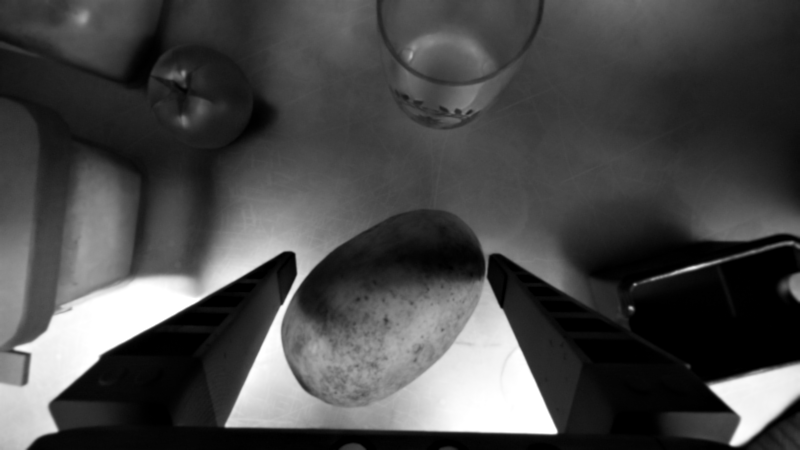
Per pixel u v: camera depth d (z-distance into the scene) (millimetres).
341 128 226
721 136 206
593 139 212
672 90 208
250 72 230
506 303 121
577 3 211
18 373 165
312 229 229
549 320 89
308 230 229
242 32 230
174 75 187
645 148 210
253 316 101
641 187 211
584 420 72
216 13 231
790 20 201
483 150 218
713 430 63
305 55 226
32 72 243
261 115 230
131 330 242
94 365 71
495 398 222
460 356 223
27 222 158
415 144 222
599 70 211
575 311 99
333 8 224
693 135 207
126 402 63
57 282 171
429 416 225
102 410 63
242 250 233
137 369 70
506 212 218
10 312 160
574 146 213
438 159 221
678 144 208
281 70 228
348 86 224
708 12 205
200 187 235
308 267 230
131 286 241
